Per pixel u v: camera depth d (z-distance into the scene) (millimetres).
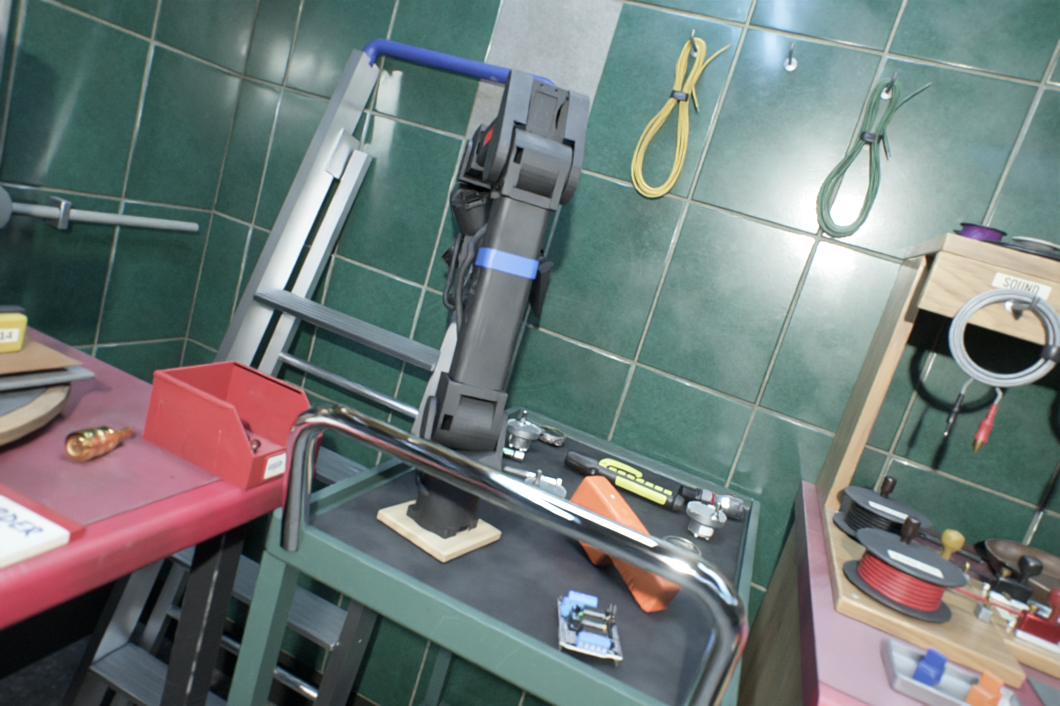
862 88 979
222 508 601
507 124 652
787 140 1016
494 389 676
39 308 1111
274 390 726
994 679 525
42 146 1032
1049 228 918
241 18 1277
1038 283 715
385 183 1239
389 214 1241
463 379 666
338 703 1033
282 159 1307
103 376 772
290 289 1323
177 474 616
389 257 1247
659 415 1109
